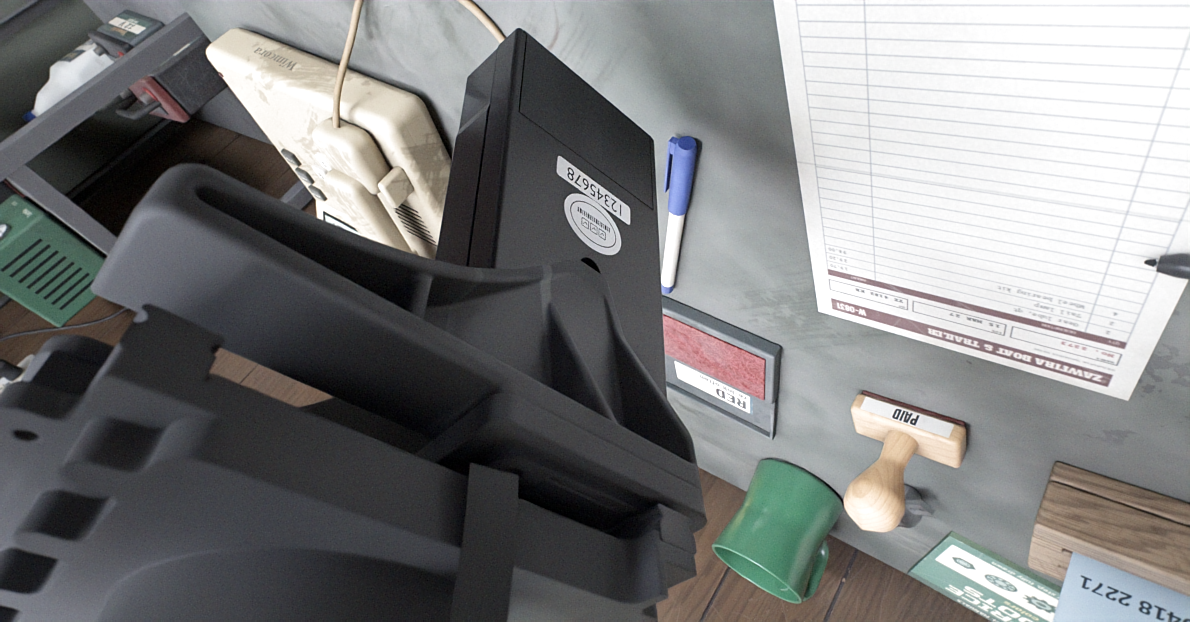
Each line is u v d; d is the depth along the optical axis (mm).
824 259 325
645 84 303
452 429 102
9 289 1016
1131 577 312
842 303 344
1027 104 208
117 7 1357
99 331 1243
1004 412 337
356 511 77
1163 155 196
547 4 299
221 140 1592
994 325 292
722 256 376
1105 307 251
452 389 98
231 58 478
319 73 449
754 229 340
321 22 437
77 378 82
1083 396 295
